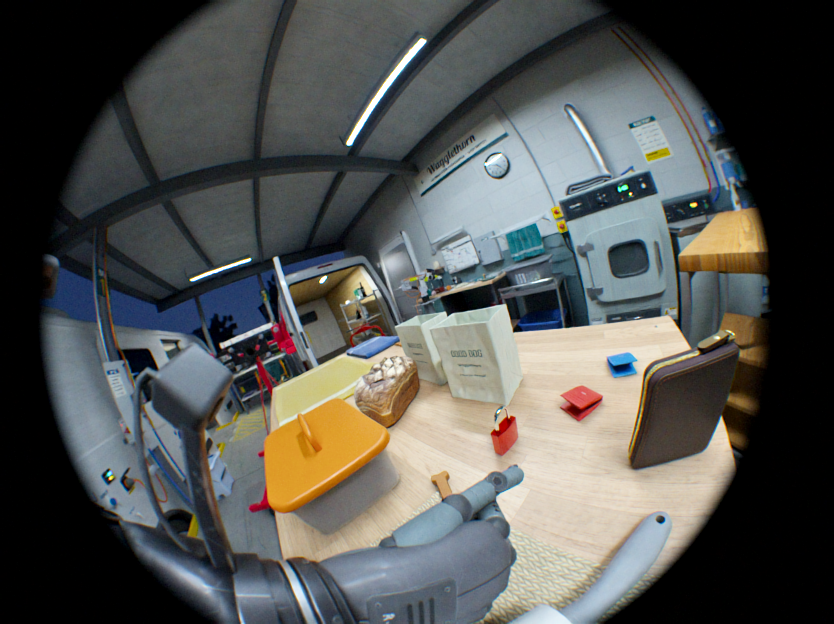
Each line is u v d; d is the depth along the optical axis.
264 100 0.767
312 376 0.899
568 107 0.890
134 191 0.593
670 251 0.527
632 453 0.088
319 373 0.911
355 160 1.941
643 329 0.239
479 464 0.202
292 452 0.207
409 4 0.365
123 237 0.792
